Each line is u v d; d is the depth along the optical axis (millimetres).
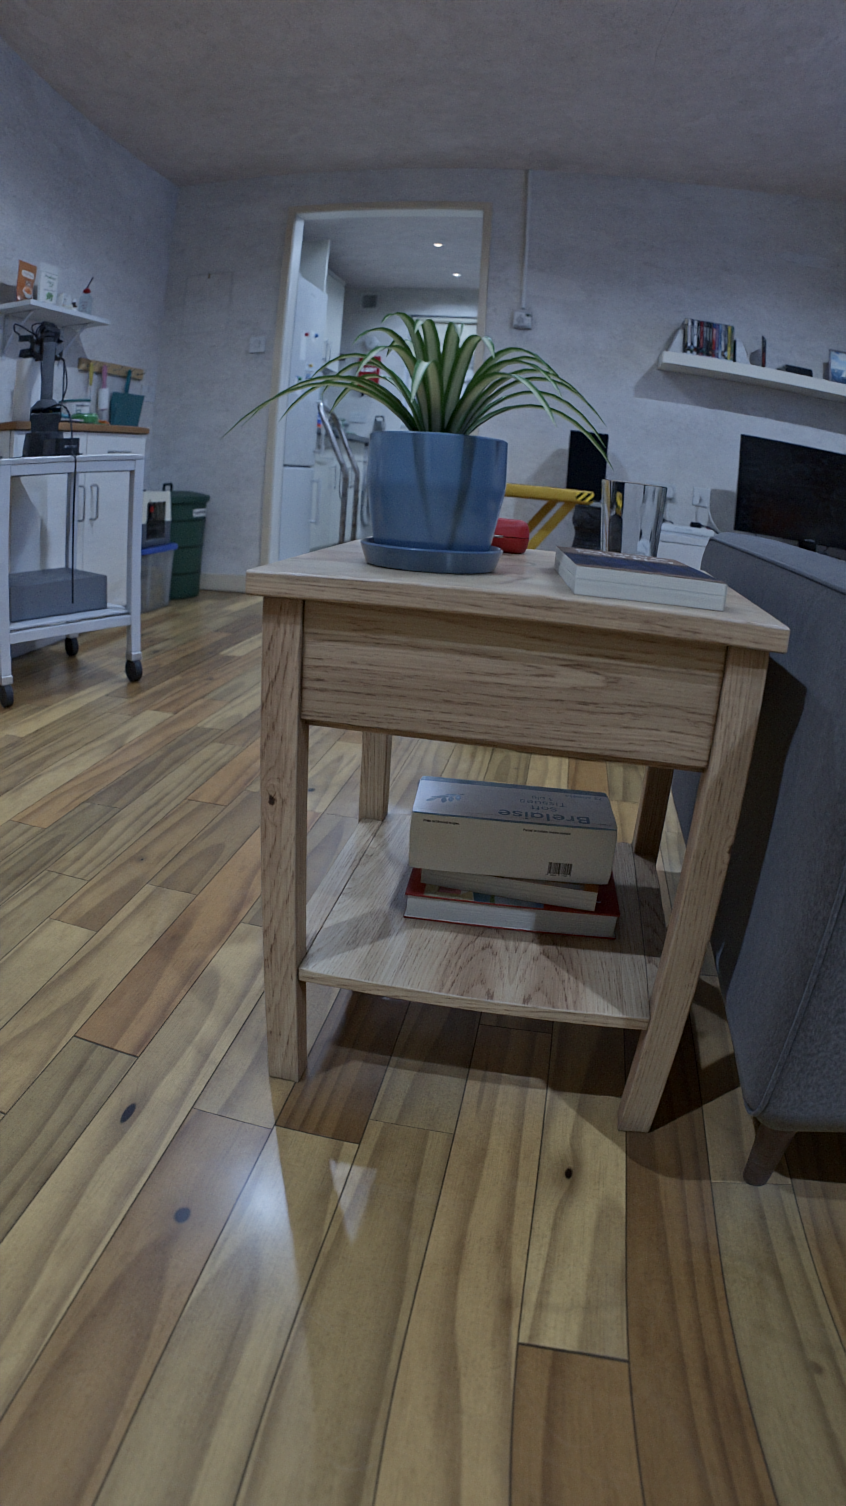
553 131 2752
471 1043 924
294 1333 516
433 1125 782
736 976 722
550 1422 462
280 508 4194
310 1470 429
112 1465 427
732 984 730
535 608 631
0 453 2275
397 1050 904
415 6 2002
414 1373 491
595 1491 430
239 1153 714
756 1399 482
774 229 3076
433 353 671
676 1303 552
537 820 877
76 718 1988
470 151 3055
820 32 2012
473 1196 683
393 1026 948
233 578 4079
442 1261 601
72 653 2604
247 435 3870
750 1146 736
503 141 2909
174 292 3708
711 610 638
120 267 3236
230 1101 789
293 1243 609
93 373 3273
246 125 2808
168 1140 716
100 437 2772
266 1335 512
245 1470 427
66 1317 504
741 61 2135
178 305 3727
